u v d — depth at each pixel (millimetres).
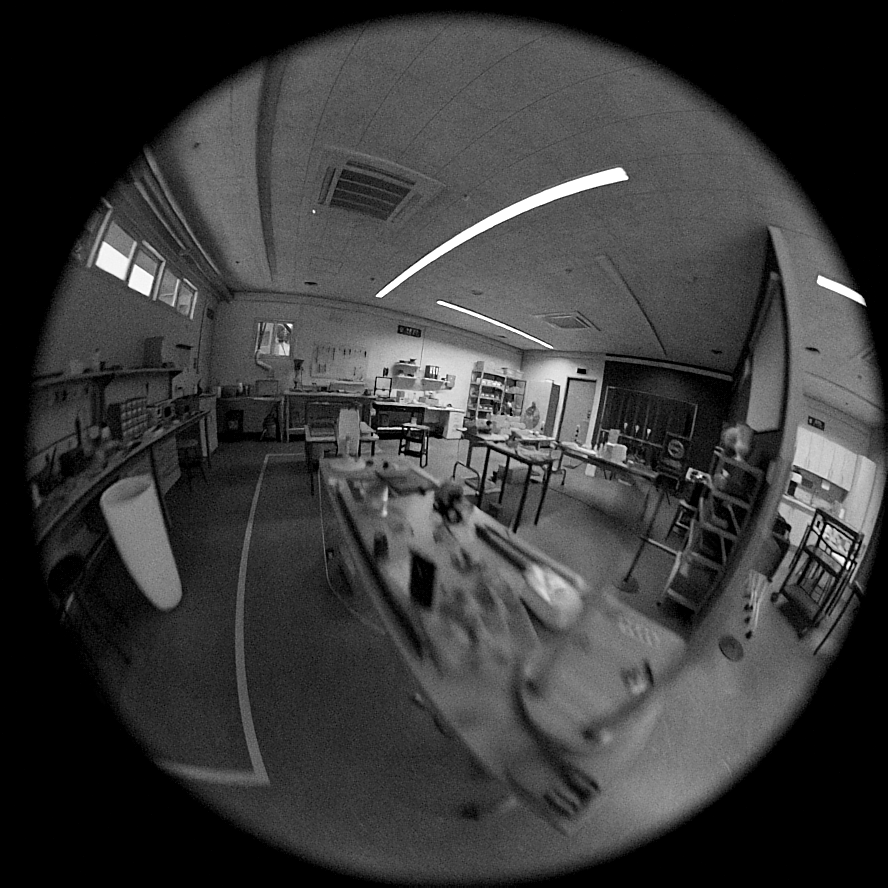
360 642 989
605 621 509
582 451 3030
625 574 1692
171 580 649
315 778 269
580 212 1223
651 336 3131
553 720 254
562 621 490
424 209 1540
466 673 378
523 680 346
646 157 463
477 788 352
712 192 387
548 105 374
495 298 3608
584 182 868
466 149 826
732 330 1682
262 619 903
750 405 1344
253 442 3601
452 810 252
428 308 4635
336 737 480
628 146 453
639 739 172
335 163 848
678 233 929
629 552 2040
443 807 264
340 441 1222
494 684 355
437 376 5833
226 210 934
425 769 426
